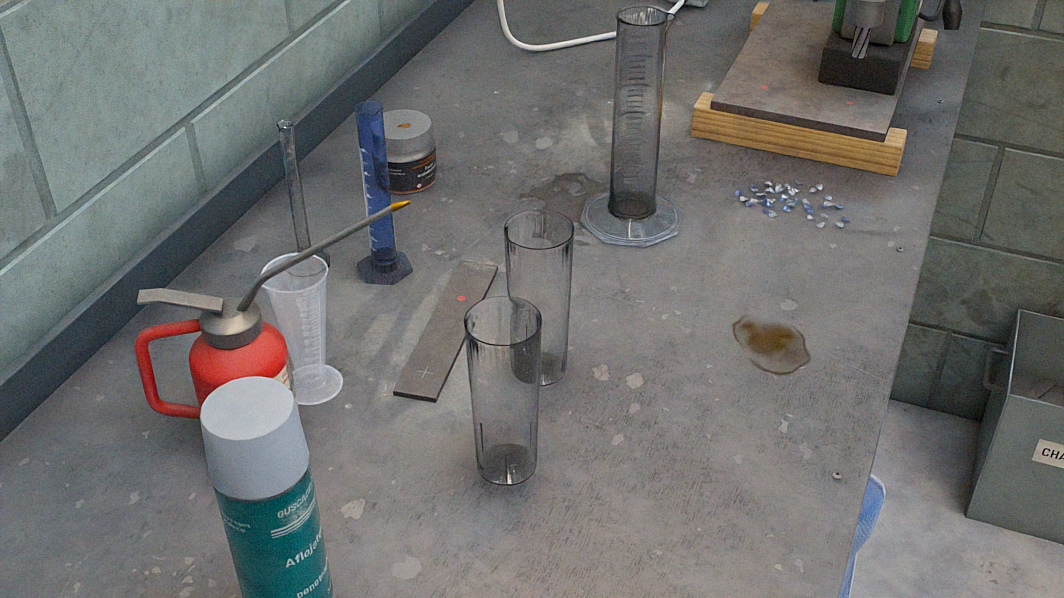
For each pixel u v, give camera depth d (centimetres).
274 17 126.4
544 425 98.9
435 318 109.4
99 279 109.4
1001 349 201.6
